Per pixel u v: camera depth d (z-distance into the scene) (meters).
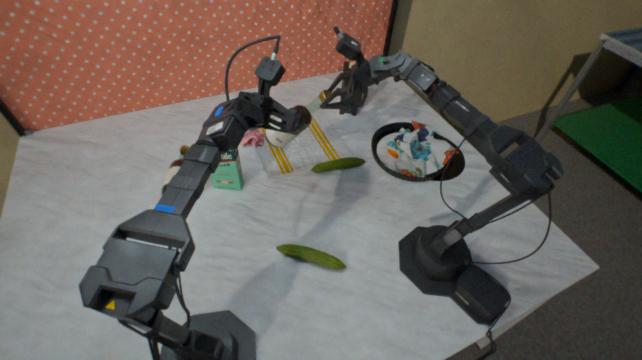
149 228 0.429
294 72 1.479
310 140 1.232
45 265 0.843
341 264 0.868
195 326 0.691
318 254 0.873
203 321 0.699
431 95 0.663
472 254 0.943
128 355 0.717
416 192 1.090
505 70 2.270
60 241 0.891
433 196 1.083
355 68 0.733
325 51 1.472
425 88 0.641
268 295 0.828
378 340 0.771
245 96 0.730
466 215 1.037
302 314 0.801
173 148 1.161
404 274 0.885
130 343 0.733
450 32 1.820
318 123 1.303
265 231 0.954
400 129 1.291
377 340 0.771
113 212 0.966
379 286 0.861
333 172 1.129
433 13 1.683
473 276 0.838
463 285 0.819
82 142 1.154
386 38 1.556
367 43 1.539
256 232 0.950
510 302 0.852
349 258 0.912
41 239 0.892
